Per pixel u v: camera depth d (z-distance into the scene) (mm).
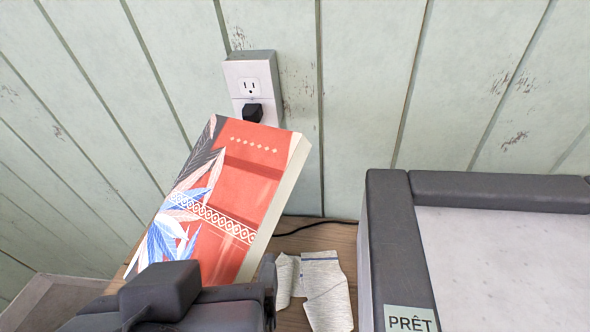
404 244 332
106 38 418
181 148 567
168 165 611
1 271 1147
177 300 138
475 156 487
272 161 266
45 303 1281
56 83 492
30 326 1208
